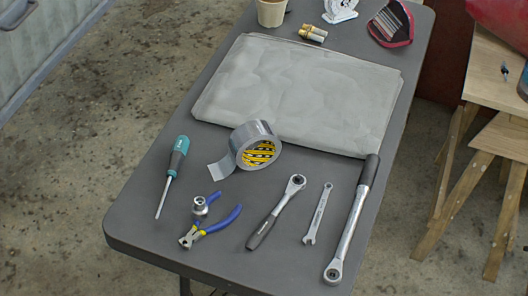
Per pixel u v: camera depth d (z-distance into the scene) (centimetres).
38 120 241.3
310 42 158.5
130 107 247.8
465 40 217.5
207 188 125.3
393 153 133.5
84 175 223.1
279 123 134.9
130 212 120.5
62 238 203.9
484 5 146.9
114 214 120.0
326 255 115.5
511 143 156.4
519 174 163.3
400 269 200.8
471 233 211.2
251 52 151.9
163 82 258.5
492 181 227.7
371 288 195.7
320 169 129.7
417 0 308.0
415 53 157.4
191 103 141.8
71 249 201.2
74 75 260.2
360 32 162.3
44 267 195.7
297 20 164.8
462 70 226.5
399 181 226.4
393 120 140.4
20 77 243.0
